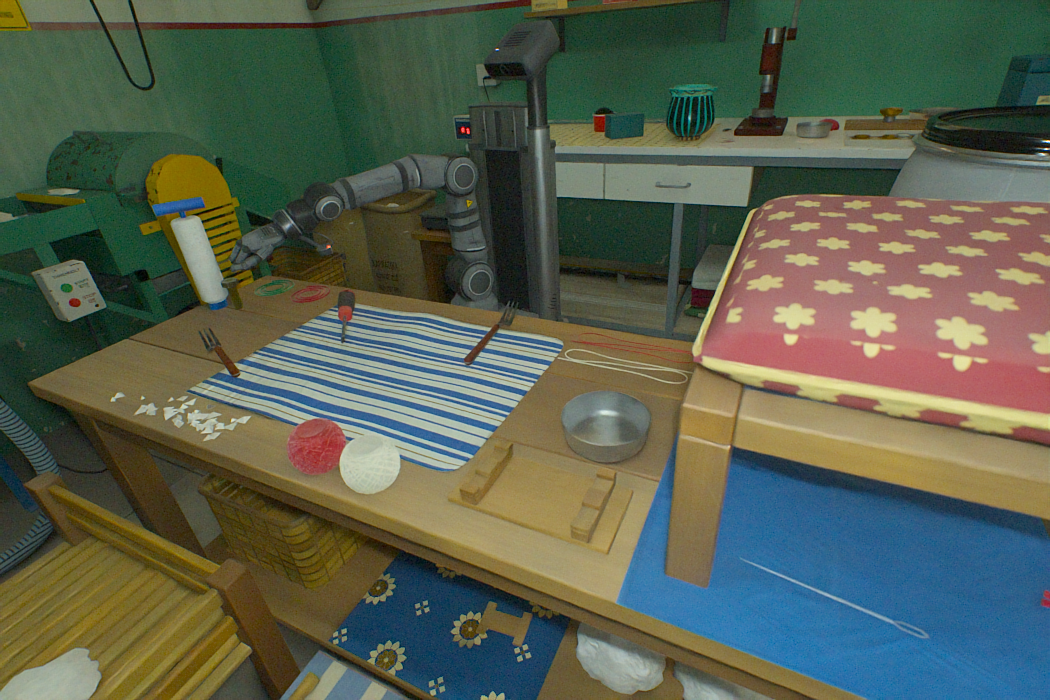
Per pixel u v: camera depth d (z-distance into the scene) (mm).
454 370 837
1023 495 323
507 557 529
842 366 345
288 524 984
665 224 2453
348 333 976
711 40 2037
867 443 351
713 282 1957
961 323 337
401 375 836
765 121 1749
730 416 386
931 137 1117
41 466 1521
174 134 1767
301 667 1174
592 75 2283
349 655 965
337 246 2763
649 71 2180
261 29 2498
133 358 949
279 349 939
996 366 314
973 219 491
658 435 674
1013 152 973
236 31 2395
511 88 2465
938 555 499
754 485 590
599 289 2345
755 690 497
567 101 2382
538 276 1371
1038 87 1532
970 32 1725
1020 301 354
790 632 445
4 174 1782
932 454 337
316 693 718
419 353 893
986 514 537
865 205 558
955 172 1055
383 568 1122
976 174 1023
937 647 428
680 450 420
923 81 1830
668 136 1847
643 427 675
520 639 962
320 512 717
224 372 881
